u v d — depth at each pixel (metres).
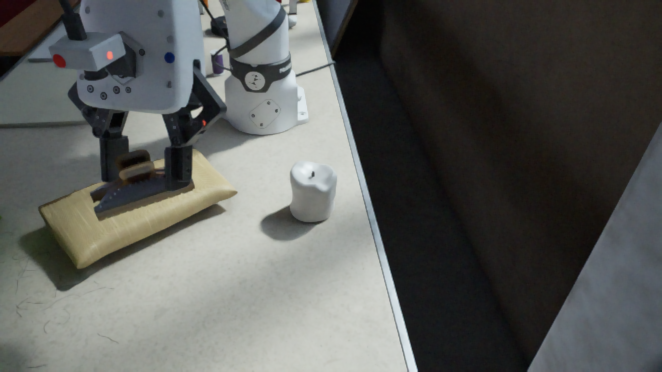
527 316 1.361
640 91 0.902
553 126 1.196
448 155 1.954
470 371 1.348
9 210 0.718
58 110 0.952
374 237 0.700
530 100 1.301
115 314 0.573
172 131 0.392
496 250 1.545
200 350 0.538
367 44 3.395
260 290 0.612
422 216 1.889
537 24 1.250
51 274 0.620
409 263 1.680
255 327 0.566
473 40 1.661
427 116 2.210
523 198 1.360
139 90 0.374
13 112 0.939
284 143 0.899
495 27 1.491
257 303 0.595
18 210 0.718
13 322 0.558
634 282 0.081
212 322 0.569
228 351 0.539
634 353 0.082
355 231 0.708
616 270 0.086
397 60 2.718
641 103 0.900
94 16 0.371
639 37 0.898
